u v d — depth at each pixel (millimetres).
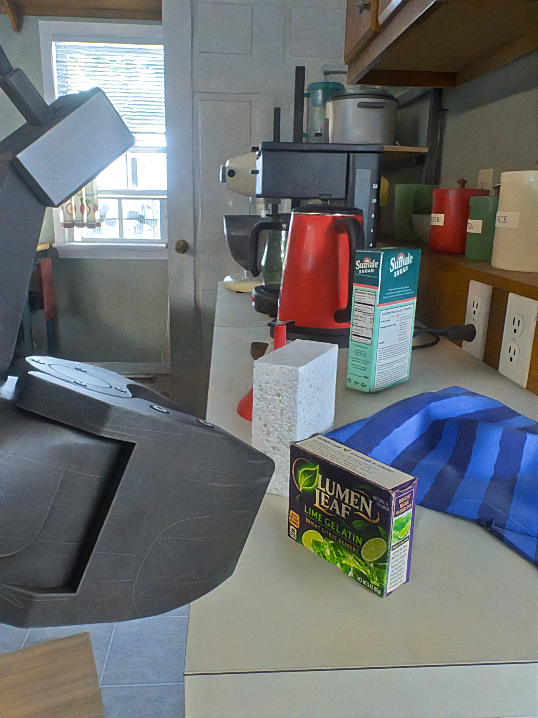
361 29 1263
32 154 190
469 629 312
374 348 669
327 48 2284
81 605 200
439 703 295
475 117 1411
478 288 845
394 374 708
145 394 265
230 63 2274
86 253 3498
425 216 1205
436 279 1027
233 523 244
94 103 198
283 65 2288
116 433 192
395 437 513
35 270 3534
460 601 334
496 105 1302
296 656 291
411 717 297
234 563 261
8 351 210
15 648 1456
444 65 1432
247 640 301
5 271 202
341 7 2252
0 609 186
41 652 367
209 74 2279
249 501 250
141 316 3654
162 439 204
